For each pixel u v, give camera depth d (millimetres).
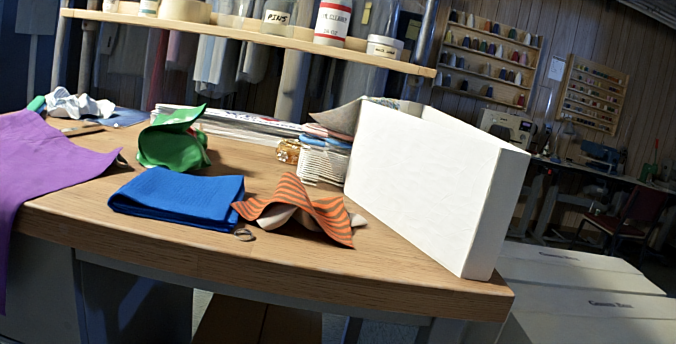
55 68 837
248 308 917
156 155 536
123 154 582
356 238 476
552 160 2994
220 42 1853
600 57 3284
